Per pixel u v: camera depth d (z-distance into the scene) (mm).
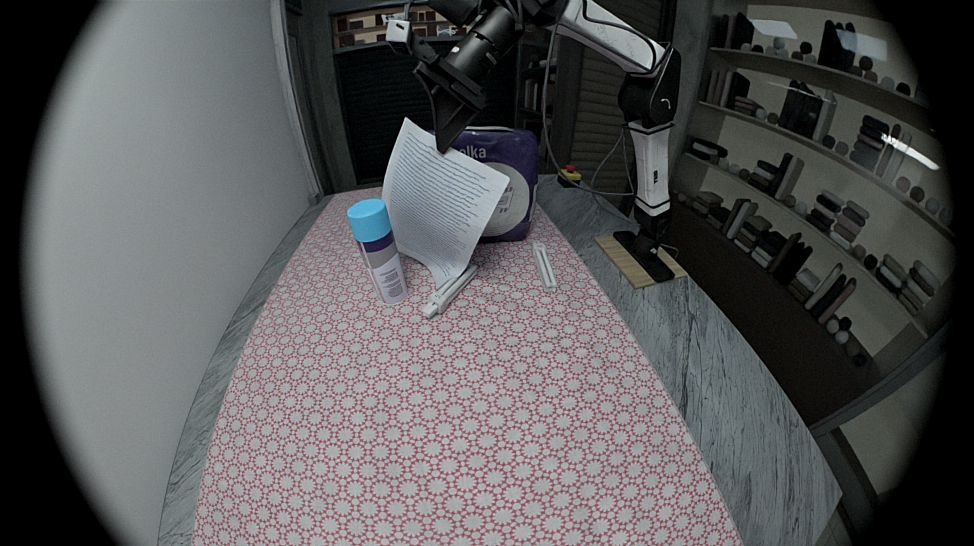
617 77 1362
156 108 158
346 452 239
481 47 233
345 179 3013
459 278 470
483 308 447
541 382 335
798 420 196
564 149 1608
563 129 1510
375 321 415
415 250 500
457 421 289
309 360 339
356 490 203
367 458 238
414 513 192
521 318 430
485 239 585
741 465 185
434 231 423
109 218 109
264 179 529
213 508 117
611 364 352
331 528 158
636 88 310
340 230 657
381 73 2345
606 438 263
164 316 207
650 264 521
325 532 152
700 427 249
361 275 509
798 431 182
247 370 300
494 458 251
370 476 220
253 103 432
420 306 447
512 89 2830
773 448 182
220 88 303
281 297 443
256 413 249
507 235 585
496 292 479
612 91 1427
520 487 222
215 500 127
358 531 164
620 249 582
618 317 427
